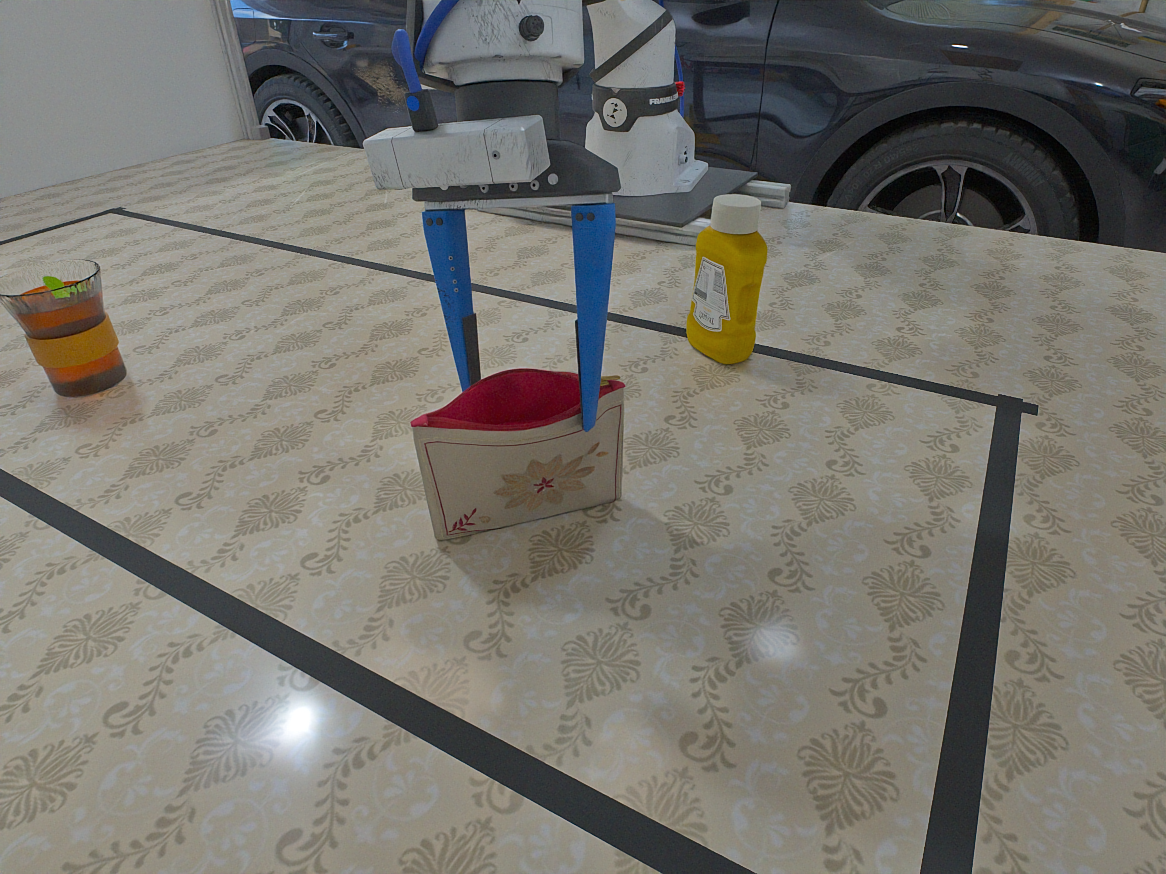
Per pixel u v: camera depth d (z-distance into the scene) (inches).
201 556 19.08
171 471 22.33
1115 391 24.98
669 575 18.11
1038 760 13.71
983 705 14.74
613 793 13.42
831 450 22.43
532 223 42.11
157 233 42.53
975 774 13.51
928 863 12.20
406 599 17.64
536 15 13.69
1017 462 21.68
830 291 32.80
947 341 28.42
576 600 17.49
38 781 13.81
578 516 20.10
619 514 20.13
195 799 13.47
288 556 19.01
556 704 15.07
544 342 29.14
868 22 81.22
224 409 25.38
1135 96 71.14
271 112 133.49
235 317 31.99
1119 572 17.77
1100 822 12.68
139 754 14.27
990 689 15.06
